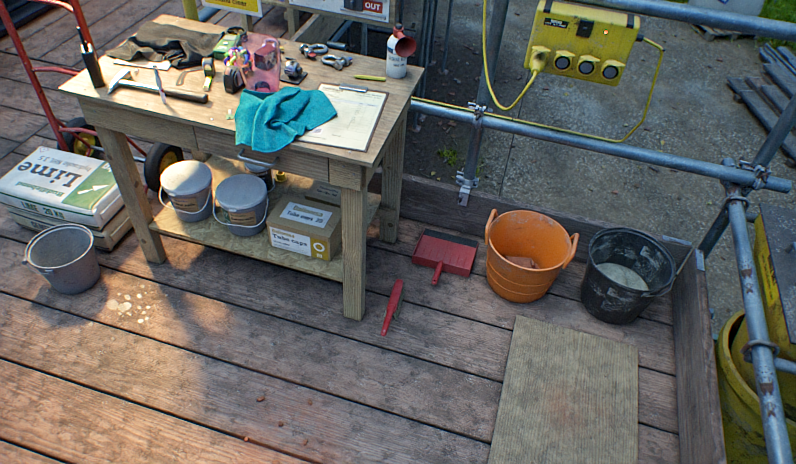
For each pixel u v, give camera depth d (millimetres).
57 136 2381
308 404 1903
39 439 1767
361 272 1948
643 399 1992
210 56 1873
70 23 3633
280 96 1626
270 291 2225
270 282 2256
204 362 1990
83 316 2100
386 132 1652
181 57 1855
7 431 1779
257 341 2062
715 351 2070
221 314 2136
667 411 1965
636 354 2107
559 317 2223
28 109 2963
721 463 1611
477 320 2194
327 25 3684
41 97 2249
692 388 1889
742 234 1805
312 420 1864
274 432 1828
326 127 1643
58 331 2043
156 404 1871
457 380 2000
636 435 1883
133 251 2327
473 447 1834
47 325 2057
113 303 2141
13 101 3005
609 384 2012
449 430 1878
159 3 3905
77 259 2038
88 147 2571
